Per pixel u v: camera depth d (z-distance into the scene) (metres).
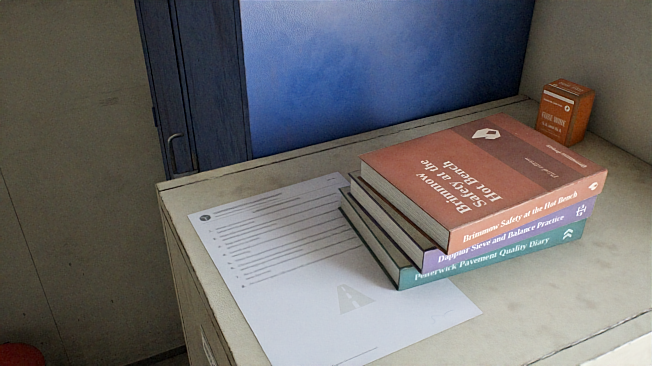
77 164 1.712
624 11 0.805
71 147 1.680
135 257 1.955
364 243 0.684
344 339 0.569
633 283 0.629
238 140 0.902
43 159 1.663
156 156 1.807
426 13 0.863
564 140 0.854
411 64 0.897
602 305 0.603
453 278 0.638
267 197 0.766
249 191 0.780
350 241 0.691
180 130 1.368
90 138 1.691
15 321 1.880
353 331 0.577
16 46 1.491
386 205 0.645
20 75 1.529
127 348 2.132
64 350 2.018
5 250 1.748
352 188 0.706
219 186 0.790
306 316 0.594
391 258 0.620
